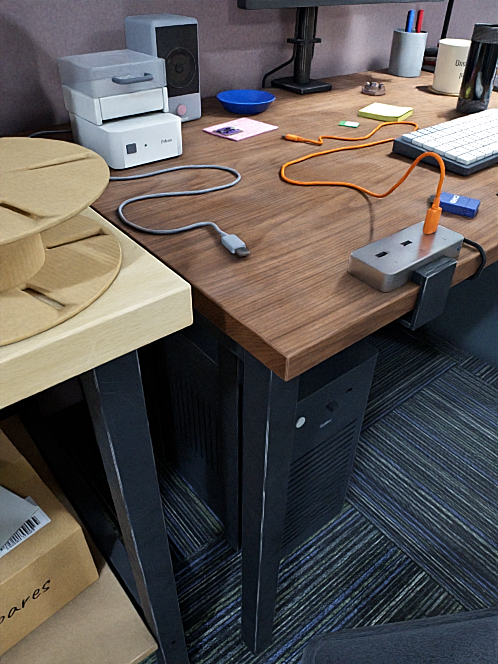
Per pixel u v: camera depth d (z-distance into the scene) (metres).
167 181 0.664
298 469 0.742
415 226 0.527
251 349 0.430
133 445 0.467
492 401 1.393
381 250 0.484
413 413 1.354
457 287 1.501
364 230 0.562
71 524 0.709
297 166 0.715
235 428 0.699
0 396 0.304
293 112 0.940
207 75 1.018
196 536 1.066
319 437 0.734
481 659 0.463
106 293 0.348
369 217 0.588
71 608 0.760
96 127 0.682
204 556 1.032
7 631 0.689
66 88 0.713
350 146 0.790
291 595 0.971
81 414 1.238
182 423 0.898
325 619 0.936
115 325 0.334
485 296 1.437
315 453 0.755
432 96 1.072
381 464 1.221
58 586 0.730
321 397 0.676
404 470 1.208
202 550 1.042
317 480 0.809
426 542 1.061
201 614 0.940
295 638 0.909
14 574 0.650
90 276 0.358
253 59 1.066
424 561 1.028
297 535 0.877
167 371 0.858
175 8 0.908
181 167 0.697
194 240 0.536
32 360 0.306
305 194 0.637
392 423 1.325
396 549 1.048
